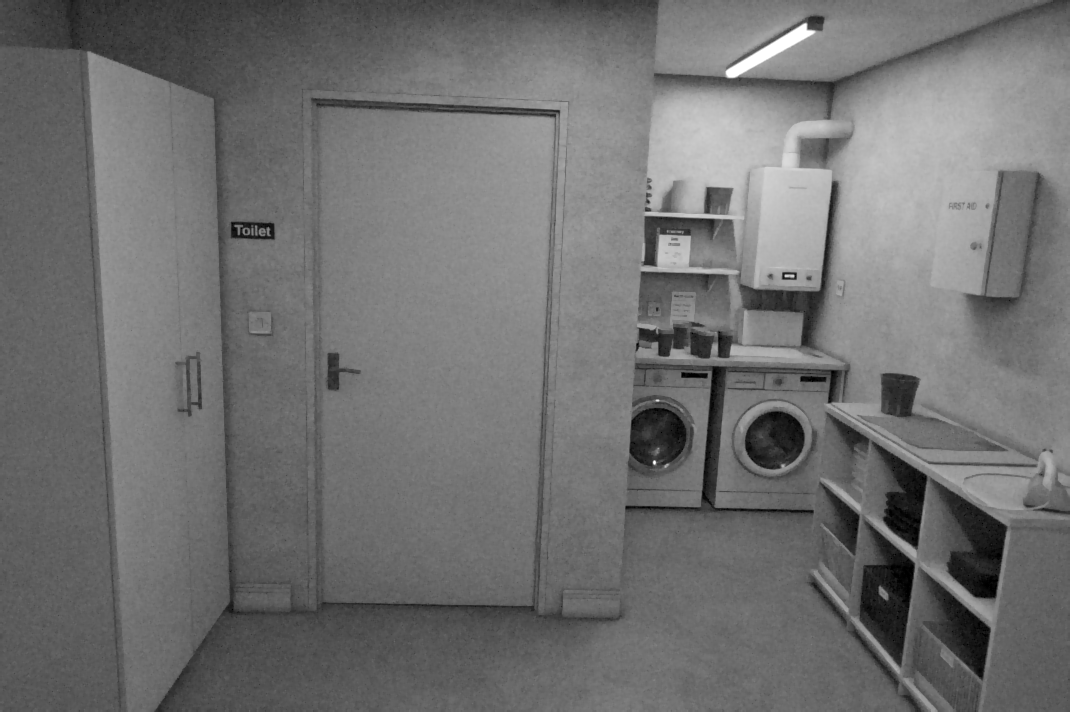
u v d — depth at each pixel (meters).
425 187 3.054
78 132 2.032
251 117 2.926
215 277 2.953
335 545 3.309
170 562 2.622
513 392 3.217
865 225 4.259
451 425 3.233
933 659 2.858
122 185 2.205
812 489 4.605
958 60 3.435
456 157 3.037
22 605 2.263
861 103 4.354
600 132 2.985
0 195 2.053
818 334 4.833
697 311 4.955
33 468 2.190
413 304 3.135
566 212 3.035
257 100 2.916
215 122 2.924
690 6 3.135
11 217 2.064
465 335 3.166
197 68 2.887
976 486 2.545
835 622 3.382
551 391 3.163
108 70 2.106
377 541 3.313
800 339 4.904
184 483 2.720
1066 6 2.783
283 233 3.008
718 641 3.193
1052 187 2.824
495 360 3.190
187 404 2.637
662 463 4.508
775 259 4.621
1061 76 2.797
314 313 3.093
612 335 3.131
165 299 2.515
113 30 2.852
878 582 3.096
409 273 3.112
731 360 4.362
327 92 2.920
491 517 3.313
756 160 4.797
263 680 2.811
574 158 2.999
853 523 3.673
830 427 3.607
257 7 2.857
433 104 2.961
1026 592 2.335
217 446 3.034
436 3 2.878
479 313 3.152
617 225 3.052
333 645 3.050
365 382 3.186
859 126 4.369
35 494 2.204
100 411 2.168
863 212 4.287
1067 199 2.747
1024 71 2.997
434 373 3.190
